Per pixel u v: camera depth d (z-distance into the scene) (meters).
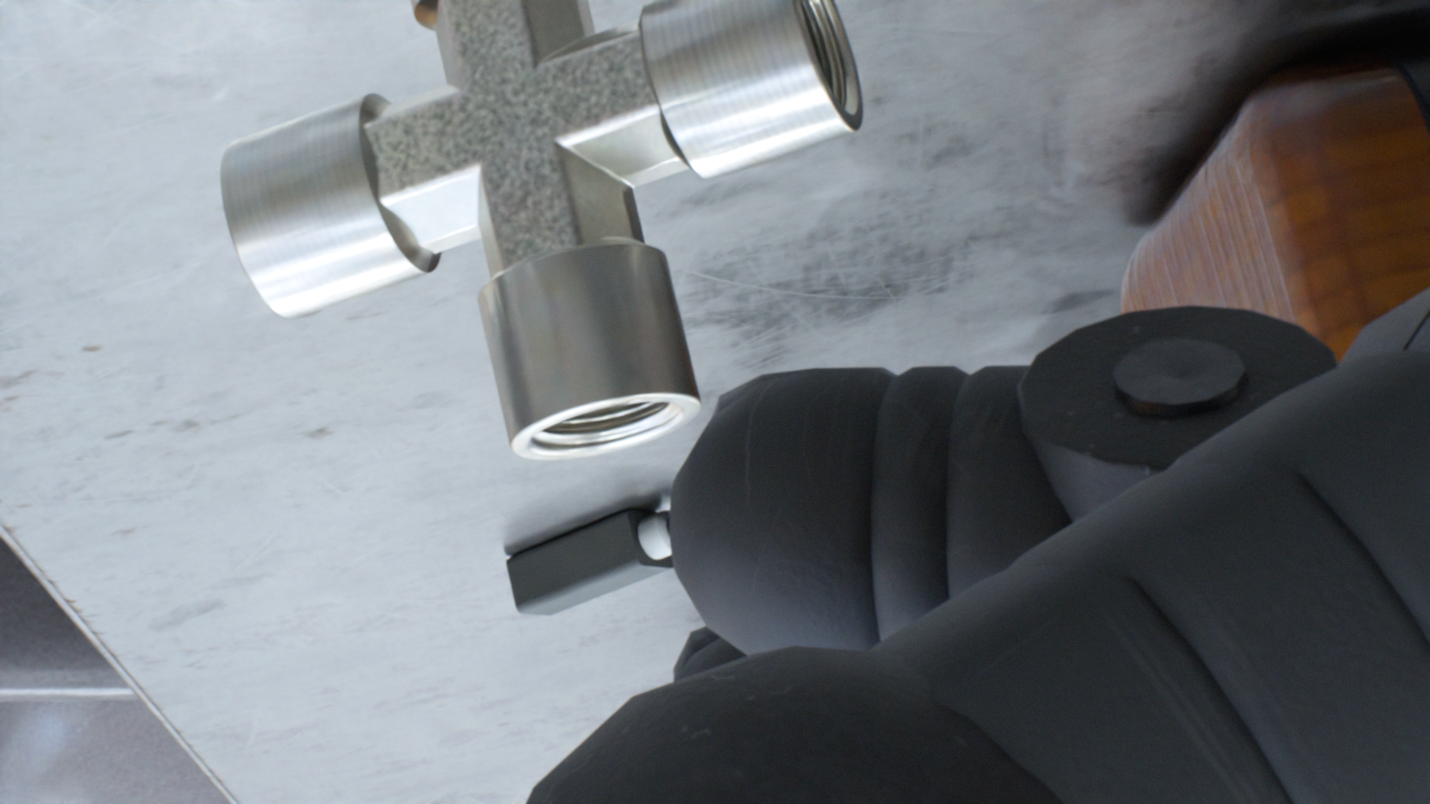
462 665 0.701
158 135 0.425
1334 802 0.126
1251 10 0.460
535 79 0.358
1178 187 0.520
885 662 0.129
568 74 0.357
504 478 0.588
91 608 0.609
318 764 0.757
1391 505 0.129
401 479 0.576
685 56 0.352
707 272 0.512
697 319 0.531
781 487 0.180
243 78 0.415
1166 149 0.504
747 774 0.123
